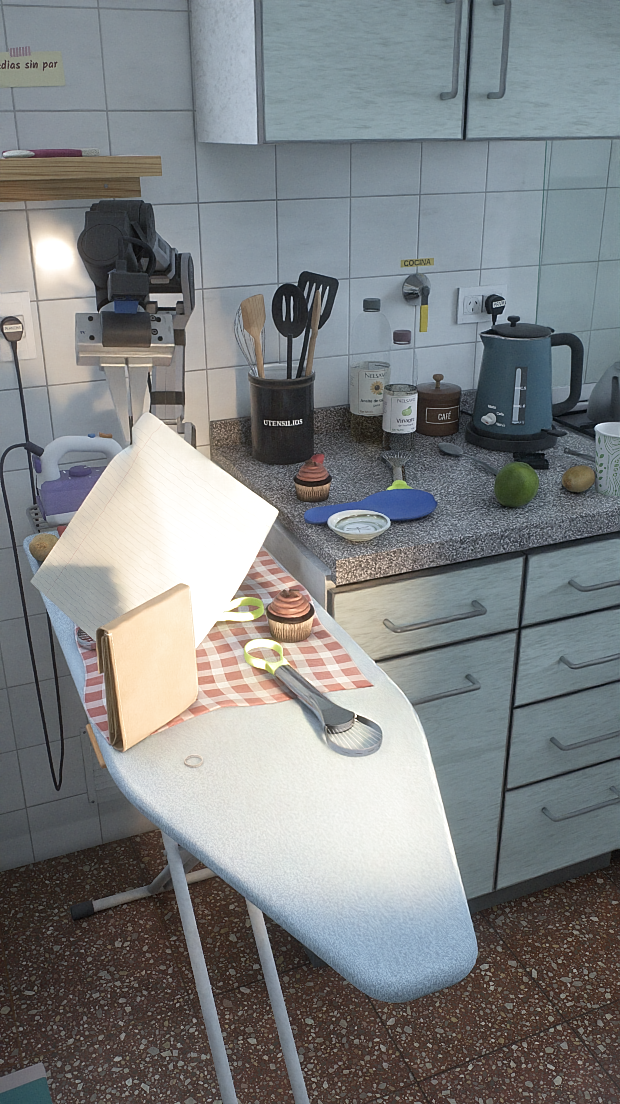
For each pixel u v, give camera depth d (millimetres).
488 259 1980
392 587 1474
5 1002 1769
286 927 827
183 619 1053
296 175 1758
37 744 1996
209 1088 1608
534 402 1814
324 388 1945
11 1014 1745
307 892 849
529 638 1630
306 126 1403
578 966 1836
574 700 1734
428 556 1453
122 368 1132
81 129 1589
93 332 1114
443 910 828
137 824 2176
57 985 1804
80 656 1229
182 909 1459
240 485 1169
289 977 1818
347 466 1768
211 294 1781
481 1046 1678
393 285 1918
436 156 1851
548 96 1535
